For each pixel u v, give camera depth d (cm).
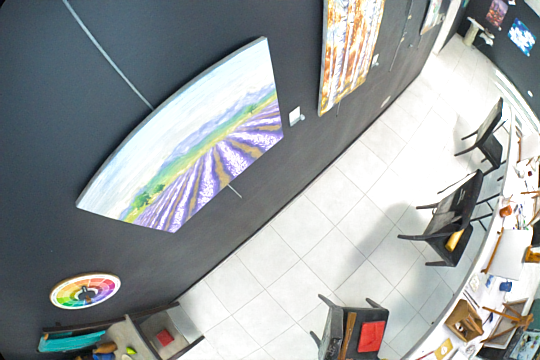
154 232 66.4
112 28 17.3
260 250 176.9
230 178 73.8
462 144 182.7
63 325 43.6
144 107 33.5
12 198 13.8
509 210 76.5
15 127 10.6
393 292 144.8
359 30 55.7
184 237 87.7
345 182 188.9
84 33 13.9
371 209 176.1
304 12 40.7
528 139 77.3
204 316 158.5
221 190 82.2
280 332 146.8
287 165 115.2
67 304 41.1
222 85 40.5
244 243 178.5
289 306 155.3
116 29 18.0
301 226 180.0
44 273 27.6
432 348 65.6
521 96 192.4
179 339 127.2
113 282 62.4
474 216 150.7
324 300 139.0
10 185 12.7
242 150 66.0
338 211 180.1
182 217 68.2
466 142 182.6
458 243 108.2
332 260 165.3
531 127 161.8
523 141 85.5
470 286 74.6
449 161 178.7
